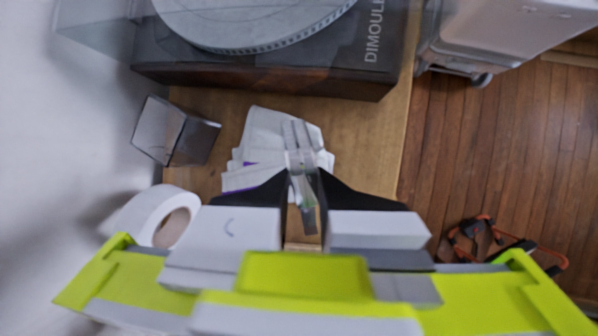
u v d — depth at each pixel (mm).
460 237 746
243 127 268
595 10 289
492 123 696
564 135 631
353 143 238
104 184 244
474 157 719
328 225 71
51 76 170
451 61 592
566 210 643
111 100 238
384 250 64
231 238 61
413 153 771
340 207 75
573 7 297
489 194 713
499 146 695
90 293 53
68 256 206
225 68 185
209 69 189
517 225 692
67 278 205
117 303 52
